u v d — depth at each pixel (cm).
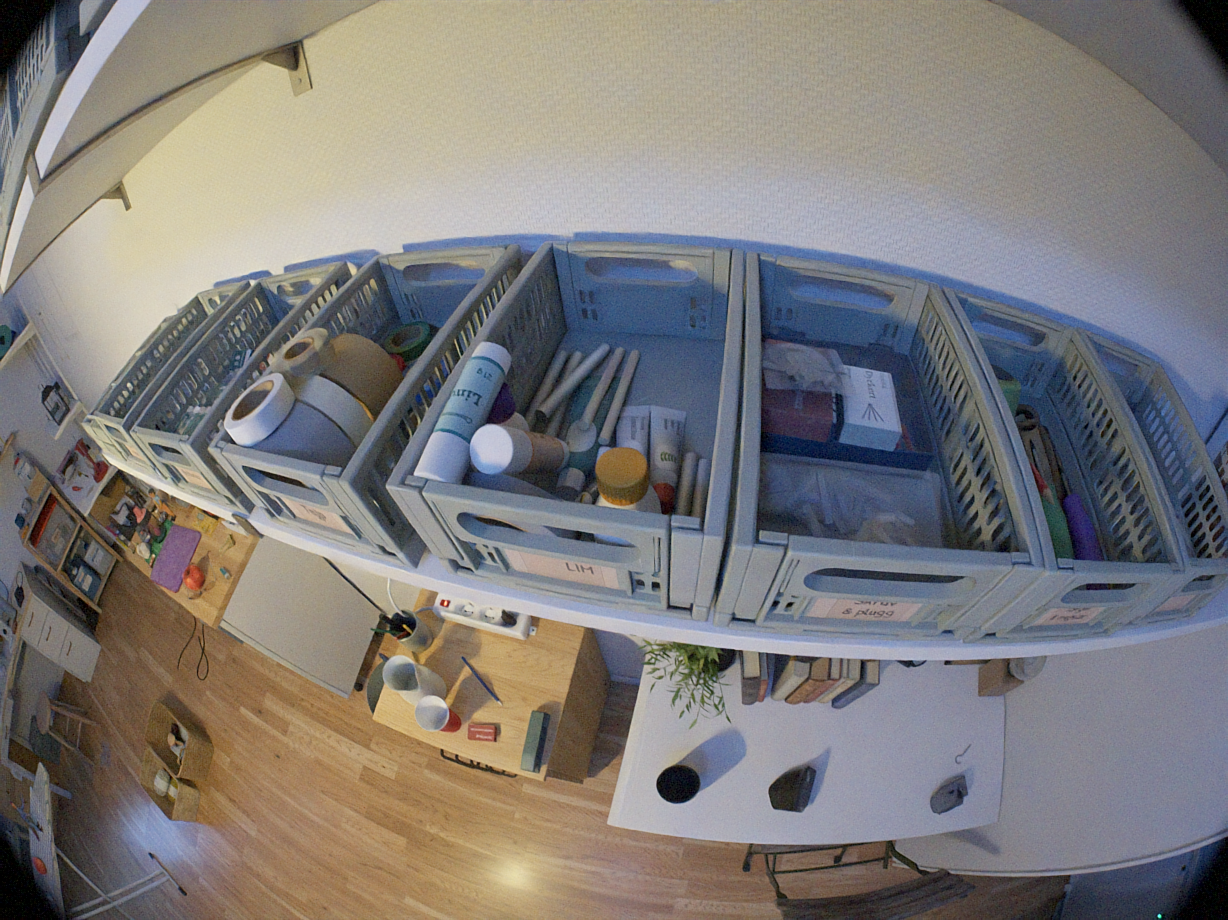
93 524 191.6
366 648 159.9
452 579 31.7
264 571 110.7
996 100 20.9
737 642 28.5
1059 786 46.7
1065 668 60.8
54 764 82.9
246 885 91.9
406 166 38.2
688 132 32.4
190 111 28.1
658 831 76.3
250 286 48.8
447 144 36.1
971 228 30.7
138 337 69.9
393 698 98.3
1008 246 30.3
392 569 32.6
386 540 28.7
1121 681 41.8
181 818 97.6
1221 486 15.8
